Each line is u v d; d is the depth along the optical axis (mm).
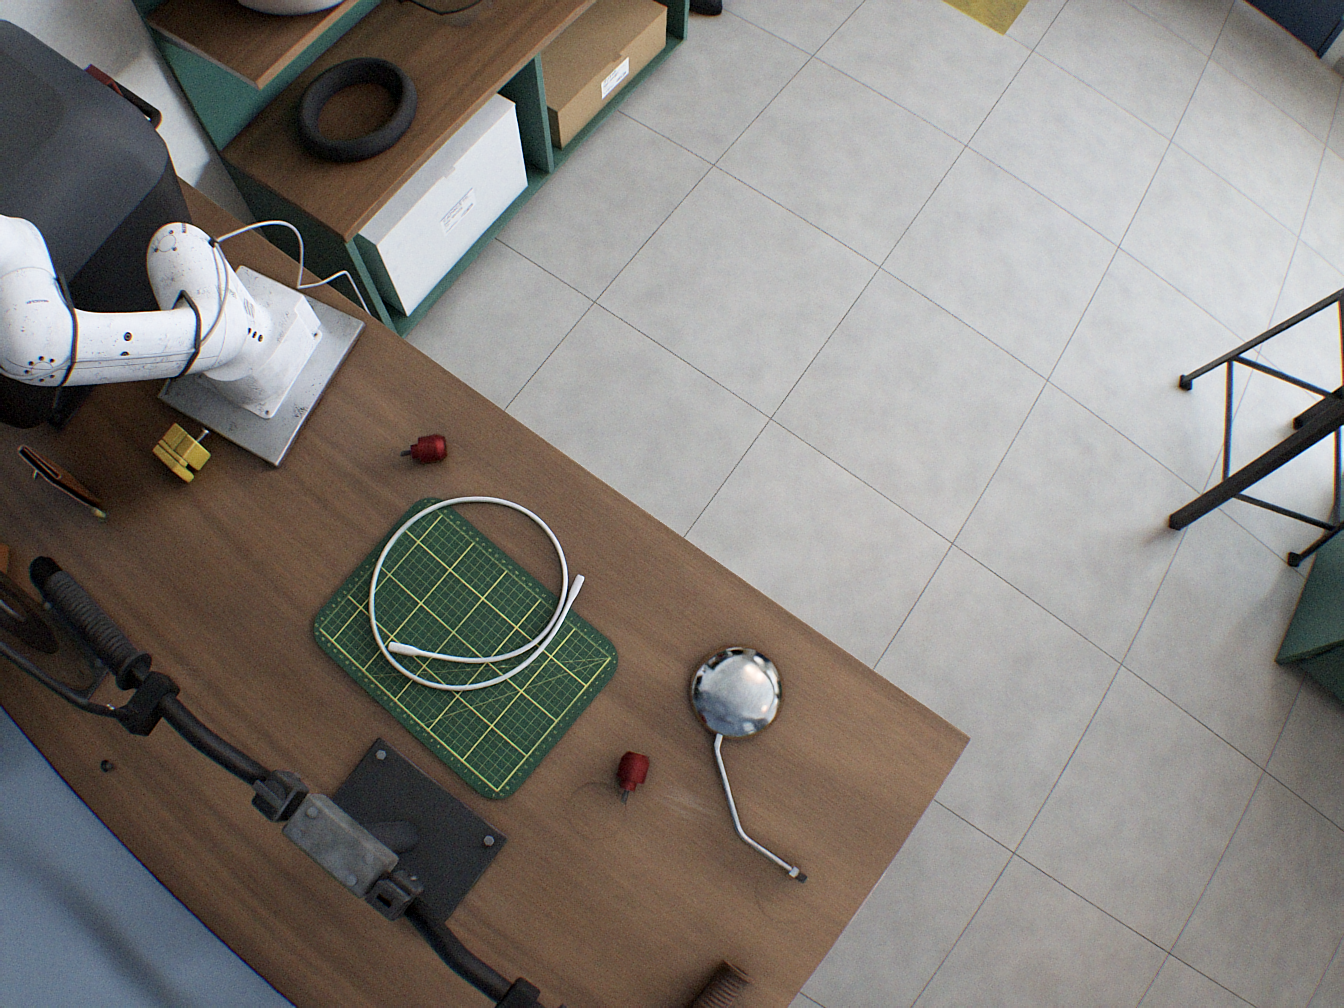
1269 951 1660
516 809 1014
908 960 1682
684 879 994
